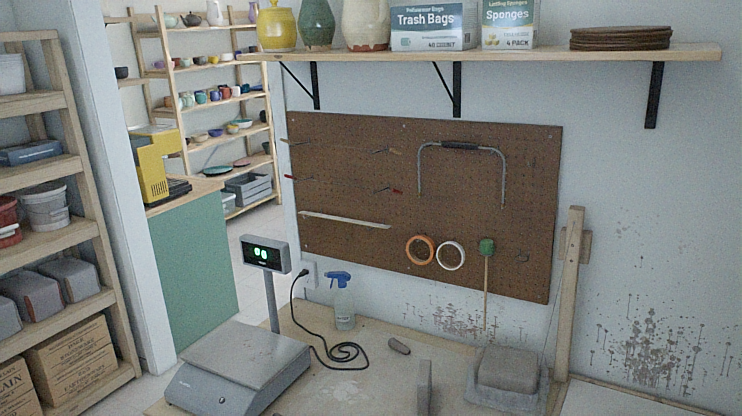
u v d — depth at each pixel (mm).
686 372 1414
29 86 2468
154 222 2792
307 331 1838
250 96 4845
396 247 1736
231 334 1668
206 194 3085
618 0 1210
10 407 2331
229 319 3389
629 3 1201
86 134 2471
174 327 3009
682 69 1192
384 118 1597
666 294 1373
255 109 5453
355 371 1624
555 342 1583
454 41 1262
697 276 1320
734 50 1133
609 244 1405
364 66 1602
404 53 1269
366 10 1348
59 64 2276
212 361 1539
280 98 1792
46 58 2294
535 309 1581
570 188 1408
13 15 2451
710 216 1261
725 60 1146
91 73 2318
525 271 1528
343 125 1682
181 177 3315
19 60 2234
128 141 2521
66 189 2527
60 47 2270
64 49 2339
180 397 1488
